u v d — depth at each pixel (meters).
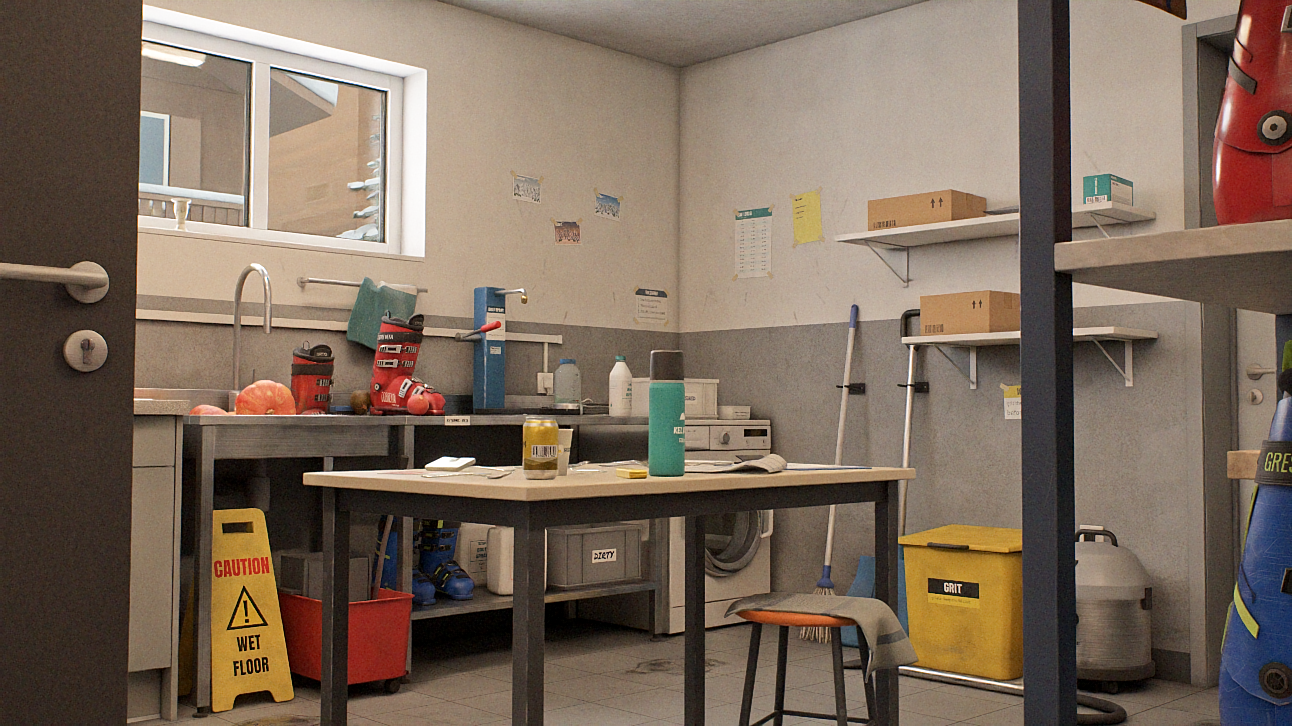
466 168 5.051
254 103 4.600
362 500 2.527
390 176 4.991
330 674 2.567
